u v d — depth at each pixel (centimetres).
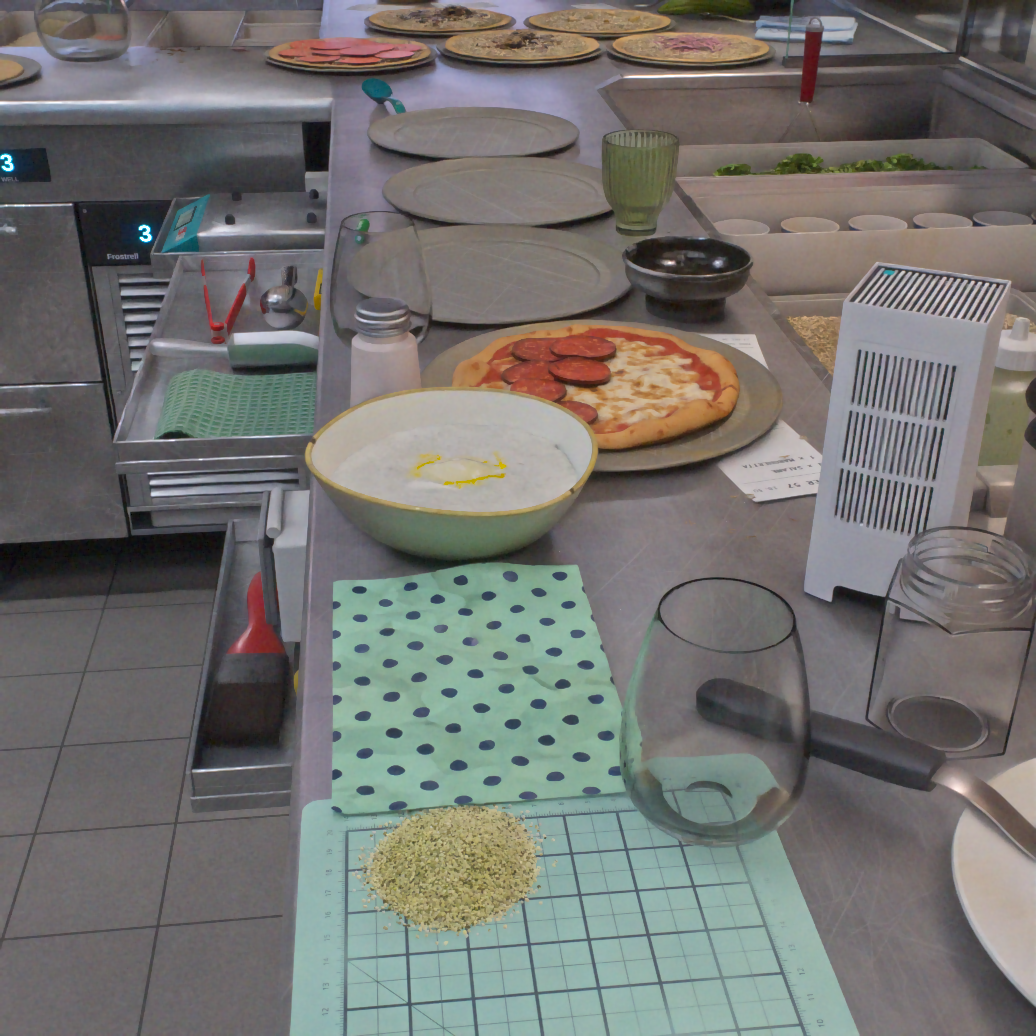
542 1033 51.5
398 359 91.9
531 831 61.0
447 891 57.1
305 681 72.0
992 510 88.2
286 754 91.2
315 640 75.3
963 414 70.4
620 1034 51.5
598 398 102.0
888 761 62.0
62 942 175.3
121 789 201.4
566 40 239.0
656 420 96.0
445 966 54.3
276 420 137.0
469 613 77.5
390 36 249.3
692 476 93.3
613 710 69.4
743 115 212.7
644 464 92.8
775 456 96.1
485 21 255.1
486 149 173.8
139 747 210.1
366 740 67.2
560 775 64.6
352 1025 51.8
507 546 80.3
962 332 68.5
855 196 162.2
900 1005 53.2
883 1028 52.3
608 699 70.2
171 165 206.6
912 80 213.0
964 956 55.5
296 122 205.5
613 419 98.5
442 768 65.2
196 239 180.7
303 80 213.1
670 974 54.0
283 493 98.5
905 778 61.6
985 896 56.3
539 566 81.5
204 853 189.6
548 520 79.8
